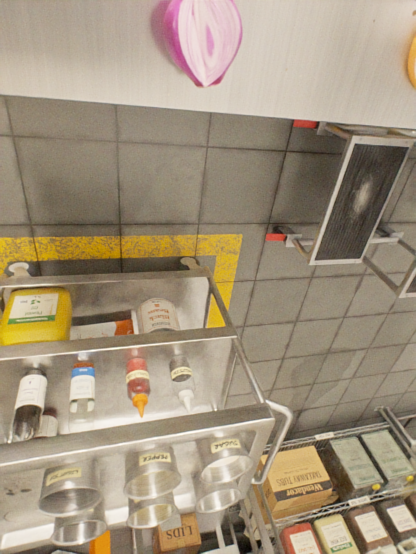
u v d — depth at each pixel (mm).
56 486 742
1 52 319
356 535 2108
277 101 405
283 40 369
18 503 858
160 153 1192
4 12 304
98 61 341
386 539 2067
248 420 838
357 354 2252
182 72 364
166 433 787
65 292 1200
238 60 370
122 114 1092
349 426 2872
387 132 1203
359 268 1776
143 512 981
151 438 773
